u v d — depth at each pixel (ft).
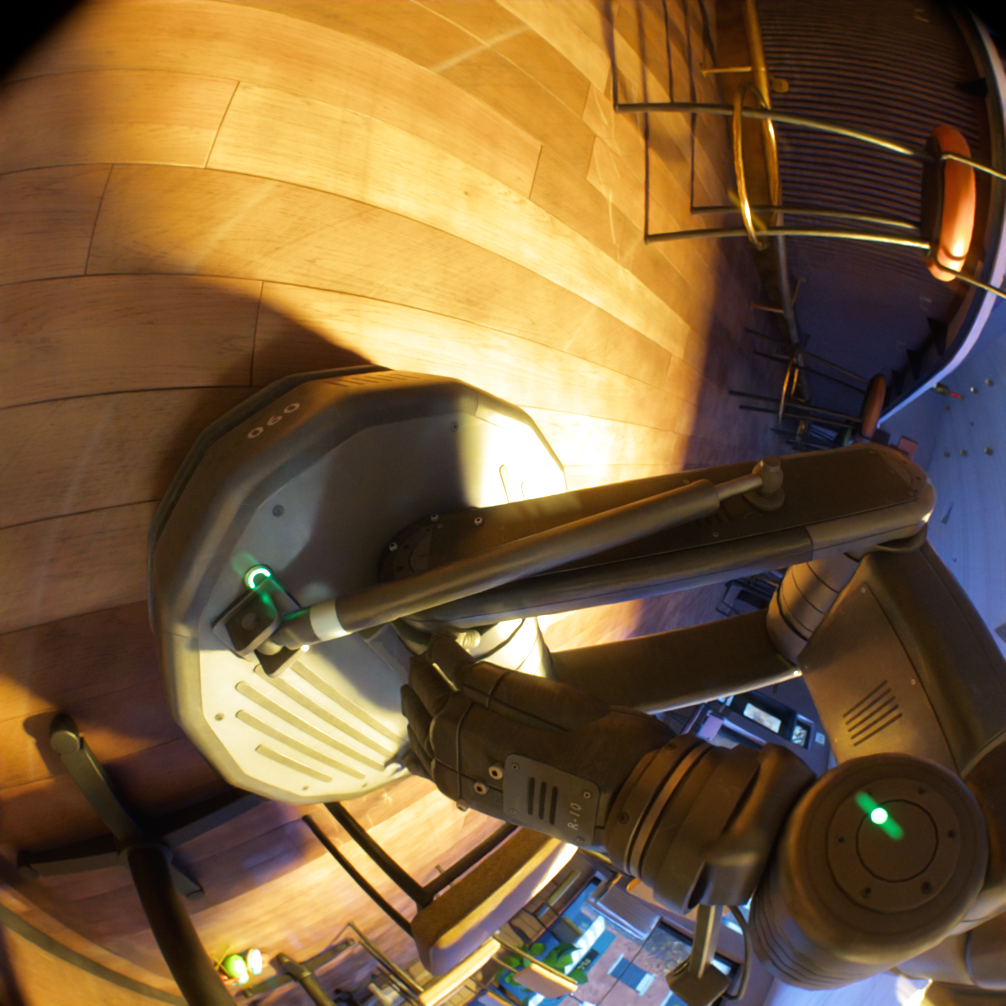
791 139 2.534
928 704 0.596
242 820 1.865
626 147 2.044
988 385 10.390
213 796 1.659
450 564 0.785
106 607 1.051
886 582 0.782
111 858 0.970
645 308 3.054
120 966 0.941
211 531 0.700
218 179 0.781
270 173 0.900
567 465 3.088
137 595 1.154
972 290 2.279
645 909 10.141
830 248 3.604
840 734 0.974
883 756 0.261
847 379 9.302
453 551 0.941
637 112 1.926
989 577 8.346
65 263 0.527
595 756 0.429
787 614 1.274
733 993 6.536
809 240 3.730
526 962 6.768
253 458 0.740
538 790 0.448
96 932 0.860
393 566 0.951
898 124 1.439
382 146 1.119
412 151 1.216
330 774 1.215
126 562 1.088
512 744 0.477
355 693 1.179
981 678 0.506
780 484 0.806
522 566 0.773
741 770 0.334
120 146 0.434
